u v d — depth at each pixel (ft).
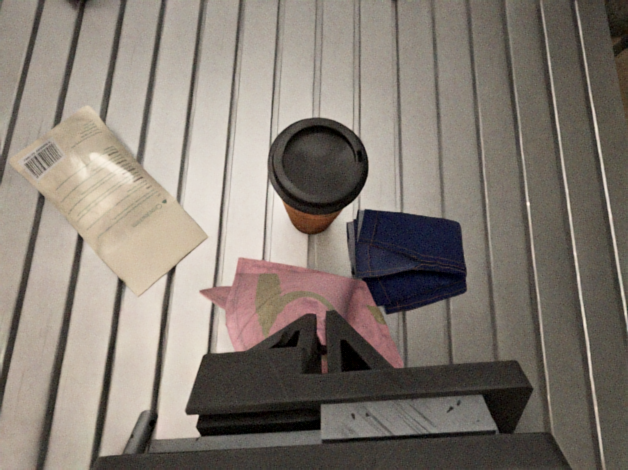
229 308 0.756
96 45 1.444
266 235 1.348
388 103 1.457
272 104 1.433
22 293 1.241
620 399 1.247
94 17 1.472
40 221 1.280
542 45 1.592
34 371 1.167
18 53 1.417
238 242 1.297
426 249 1.230
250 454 0.236
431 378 0.266
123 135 1.365
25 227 1.268
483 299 1.299
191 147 1.369
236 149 1.377
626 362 1.305
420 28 1.547
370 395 0.261
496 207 1.381
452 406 0.254
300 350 0.304
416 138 1.428
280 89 1.444
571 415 1.226
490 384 0.256
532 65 1.535
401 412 0.255
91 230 1.192
